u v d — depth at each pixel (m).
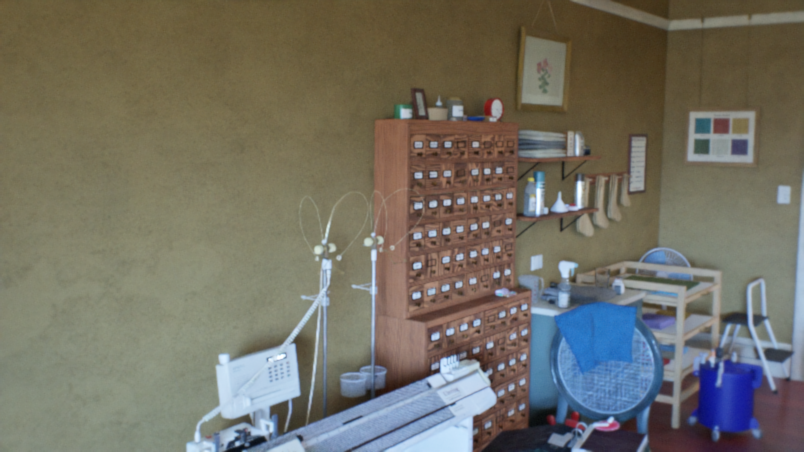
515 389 4.133
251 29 2.941
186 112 2.741
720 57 6.037
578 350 3.581
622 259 5.859
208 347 2.888
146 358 2.684
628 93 5.729
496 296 4.022
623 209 5.807
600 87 5.351
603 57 5.354
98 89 2.477
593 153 5.338
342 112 3.362
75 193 2.441
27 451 2.379
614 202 5.522
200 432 2.887
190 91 2.748
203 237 2.836
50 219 2.384
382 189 3.526
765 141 5.900
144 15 2.585
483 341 3.847
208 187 2.837
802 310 5.832
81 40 2.421
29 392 2.371
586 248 5.357
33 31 2.303
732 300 6.122
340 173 3.379
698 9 6.103
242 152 2.949
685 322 5.237
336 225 3.383
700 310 6.267
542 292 4.798
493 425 3.982
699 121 6.149
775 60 5.819
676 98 6.249
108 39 2.491
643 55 5.898
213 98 2.827
